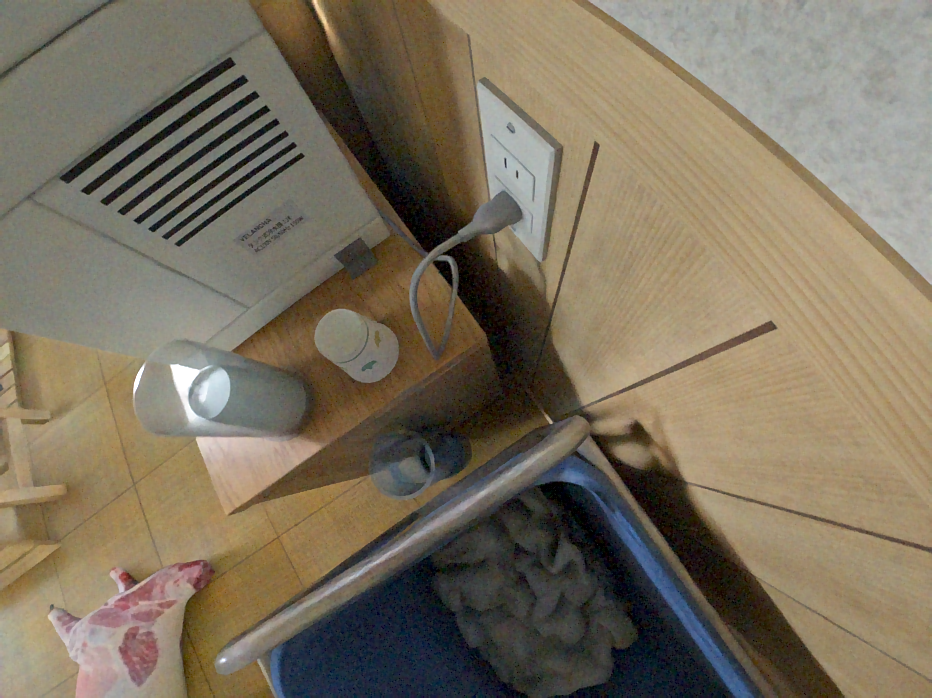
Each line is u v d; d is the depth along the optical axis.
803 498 0.152
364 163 0.668
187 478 1.034
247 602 0.926
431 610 0.568
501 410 0.986
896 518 0.108
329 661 0.326
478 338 0.393
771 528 0.197
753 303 0.117
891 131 0.059
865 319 0.078
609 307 0.230
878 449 0.101
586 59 0.106
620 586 0.715
